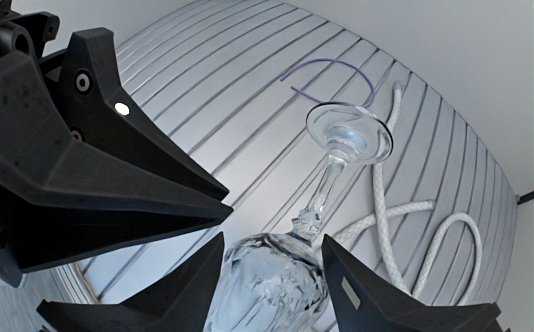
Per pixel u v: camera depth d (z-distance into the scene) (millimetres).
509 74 163
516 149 224
